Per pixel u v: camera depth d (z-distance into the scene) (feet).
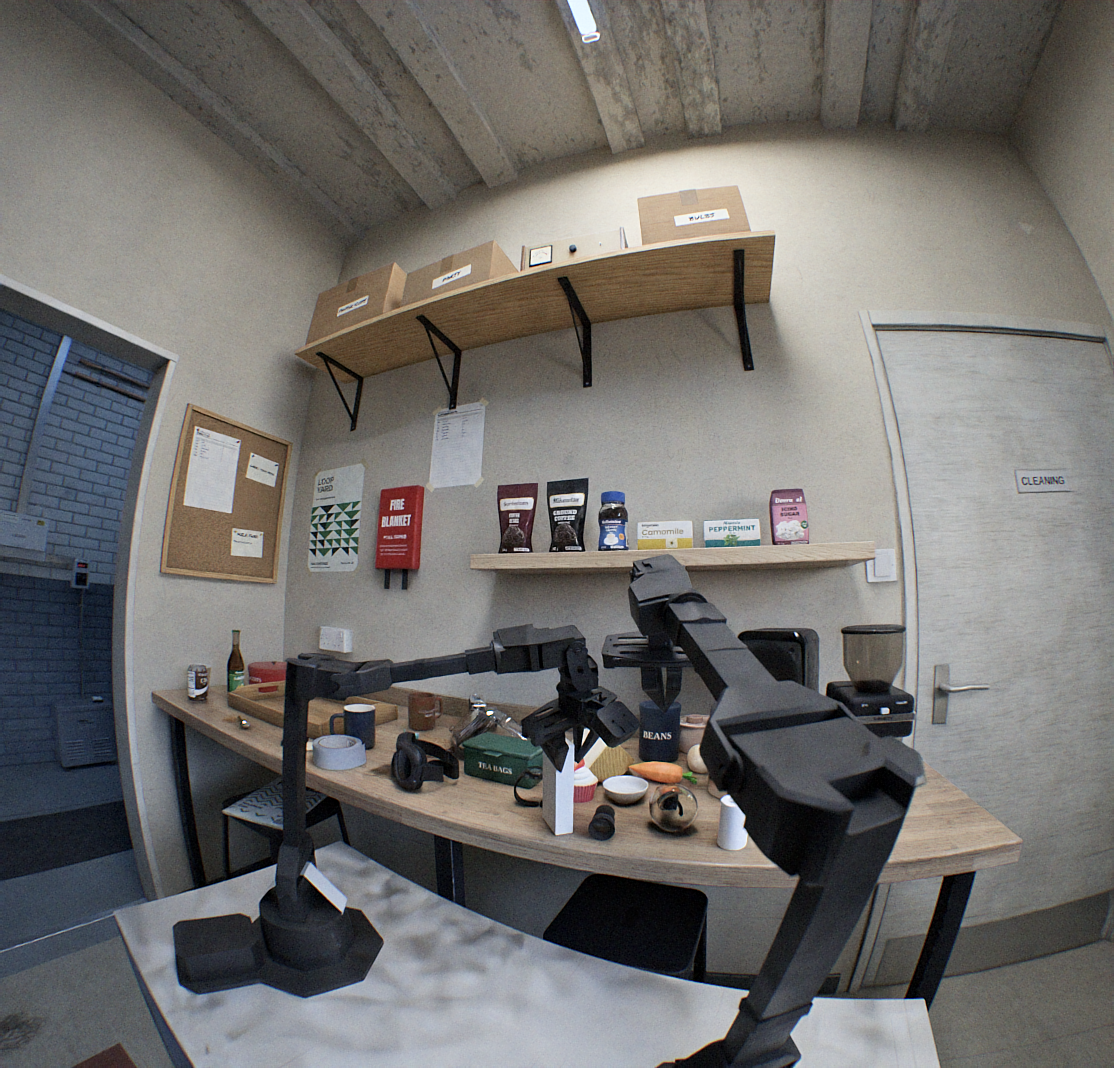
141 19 1.714
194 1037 0.638
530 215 5.163
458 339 4.839
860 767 0.569
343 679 1.501
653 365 4.250
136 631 3.478
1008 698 2.631
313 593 5.354
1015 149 2.889
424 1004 1.153
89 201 2.406
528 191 5.272
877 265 3.563
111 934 2.165
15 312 2.177
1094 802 1.977
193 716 3.052
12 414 4.657
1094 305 2.513
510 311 4.333
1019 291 2.928
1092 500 2.492
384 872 2.121
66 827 3.403
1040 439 2.788
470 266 4.067
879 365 3.437
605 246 3.761
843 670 3.250
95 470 6.646
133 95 2.335
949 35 1.984
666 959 1.745
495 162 5.075
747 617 3.609
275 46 2.800
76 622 6.068
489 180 5.404
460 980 1.328
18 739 4.302
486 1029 1.058
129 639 3.362
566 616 4.158
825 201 3.834
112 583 6.999
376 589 4.980
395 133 4.395
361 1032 0.935
